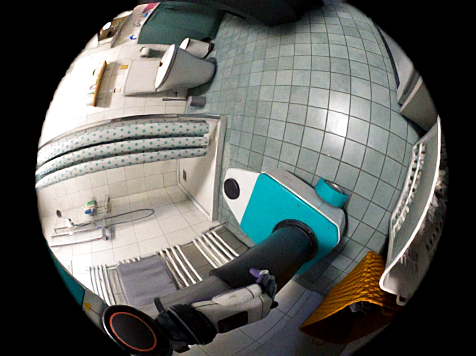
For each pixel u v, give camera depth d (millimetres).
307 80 494
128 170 1205
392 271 143
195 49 848
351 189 465
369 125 352
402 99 151
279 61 555
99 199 973
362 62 250
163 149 762
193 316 82
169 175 1622
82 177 733
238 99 828
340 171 494
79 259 293
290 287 684
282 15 312
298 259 335
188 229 1081
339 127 458
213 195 1116
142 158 640
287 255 325
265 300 129
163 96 1173
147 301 350
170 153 754
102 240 615
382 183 350
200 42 818
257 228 588
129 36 375
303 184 527
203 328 72
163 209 1239
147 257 641
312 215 401
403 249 105
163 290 459
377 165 360
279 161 711
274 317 477
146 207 1193
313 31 330
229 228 1143
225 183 673
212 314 96
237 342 311
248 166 873
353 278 343
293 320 430
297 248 354
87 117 586
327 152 523
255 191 561
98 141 402
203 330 69
